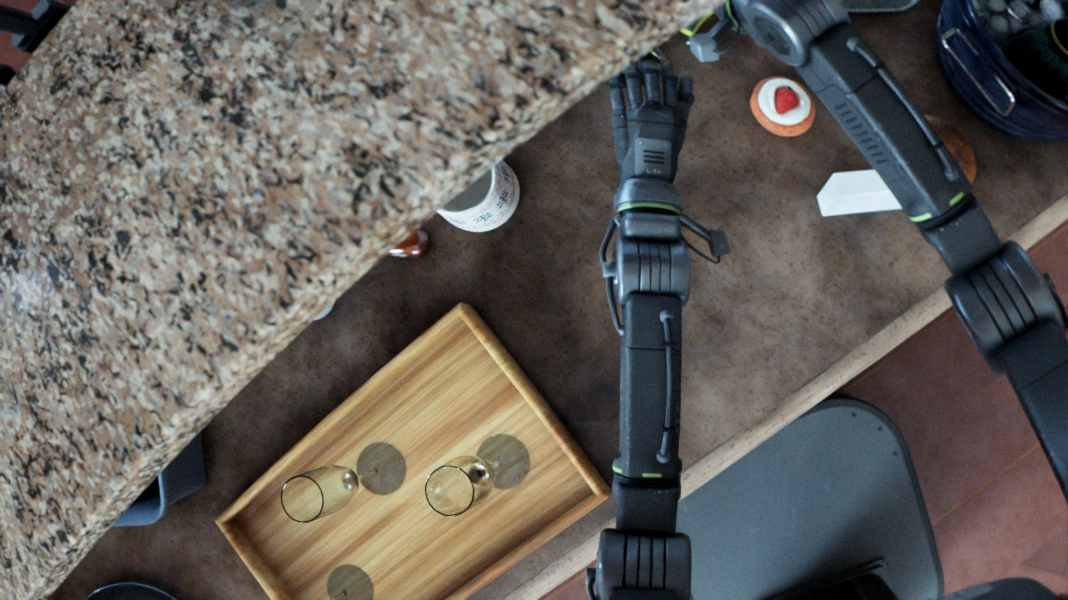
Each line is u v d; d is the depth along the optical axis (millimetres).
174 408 534
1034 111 546
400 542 1059
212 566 1165
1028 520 1313
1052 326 475
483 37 406
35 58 490
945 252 524
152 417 542
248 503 1097
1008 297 495
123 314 527
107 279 523
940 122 689
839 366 935
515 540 1013
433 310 971
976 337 526
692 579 1324
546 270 917
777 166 797
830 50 471
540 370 954
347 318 1005
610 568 752
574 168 870
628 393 733
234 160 473
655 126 659
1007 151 686
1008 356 503
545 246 909
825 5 454
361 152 449
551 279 919
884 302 804
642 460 750
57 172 512
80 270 528
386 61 427
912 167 498
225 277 497
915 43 681
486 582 1007
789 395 874
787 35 476
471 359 967
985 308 512
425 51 418
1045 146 662
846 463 1193
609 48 390
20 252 540
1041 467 1276
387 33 420
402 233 490
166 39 459
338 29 427
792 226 814
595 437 957
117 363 539
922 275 778
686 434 923
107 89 482
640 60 662
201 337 514
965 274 541
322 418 1053
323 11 426
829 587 1234
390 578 1077
